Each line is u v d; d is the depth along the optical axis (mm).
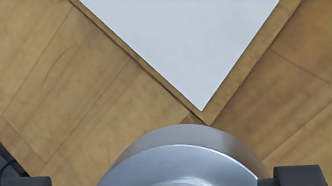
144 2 413
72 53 469
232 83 405
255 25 379
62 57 476
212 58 403
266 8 372
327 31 365
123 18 426
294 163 409
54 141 515
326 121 387
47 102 502
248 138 420
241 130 420
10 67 508
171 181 114
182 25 405
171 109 443
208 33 398
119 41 437
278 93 396
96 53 458
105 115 476
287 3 366
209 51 402
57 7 459
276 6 370
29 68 497
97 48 455
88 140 495
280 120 403
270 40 380
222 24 390
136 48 430
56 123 506
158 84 440
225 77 405
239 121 418
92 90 473
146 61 430
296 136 401
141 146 120
